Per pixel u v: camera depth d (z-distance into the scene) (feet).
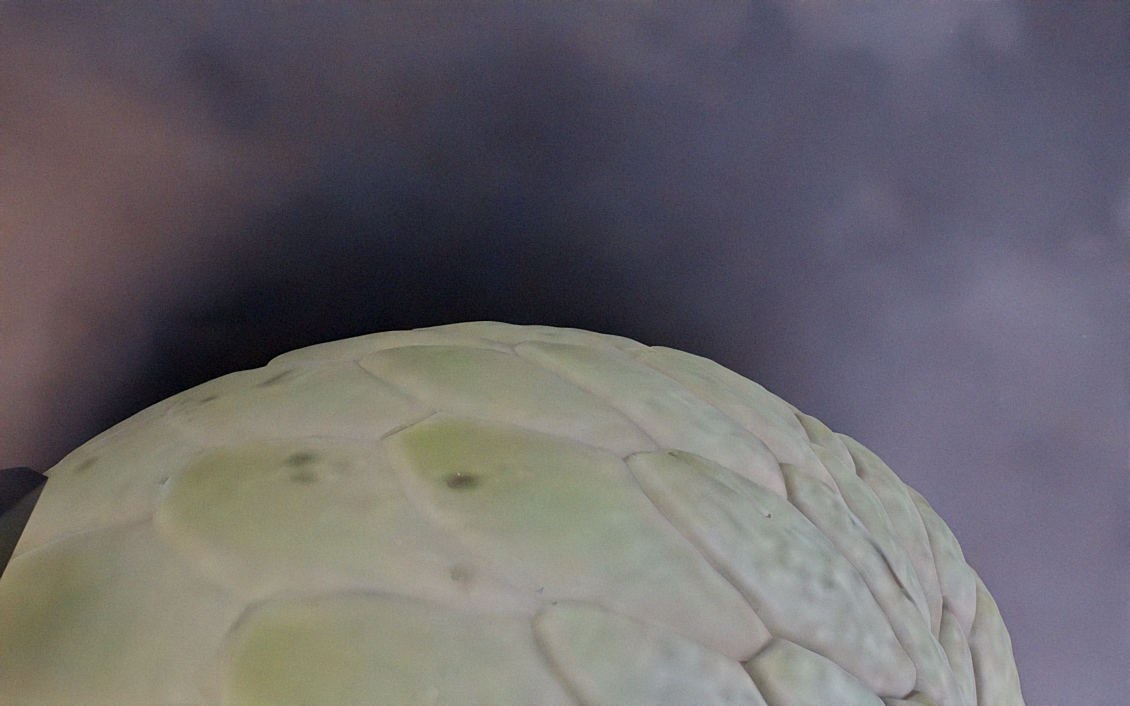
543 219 0.423
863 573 0.276
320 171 0.401
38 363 0.412
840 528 0.279
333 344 0.316
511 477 0.246
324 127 0.395
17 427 0.421
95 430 0.427
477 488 0.242
